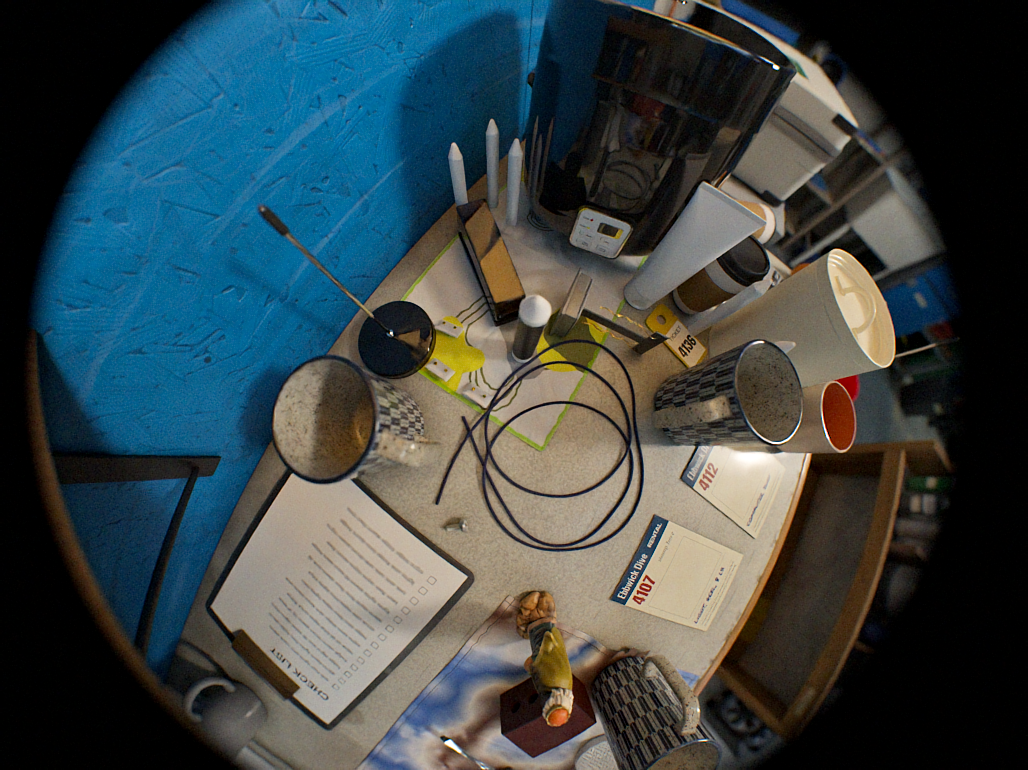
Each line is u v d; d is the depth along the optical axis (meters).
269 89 0.092
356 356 0.281
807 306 0.151
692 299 0.262
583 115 0.150
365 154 0.181
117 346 0.089
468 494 0.249
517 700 0.177
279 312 0.199
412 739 0.175
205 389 0.162
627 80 0.115
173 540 0.103
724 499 0.240
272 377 0.226
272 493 0.242
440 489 0.248
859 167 0.829
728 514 0.235
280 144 0.121
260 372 0.210
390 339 0.265
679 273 0.218
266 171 0.125
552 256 0.308
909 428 1.096
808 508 0.924
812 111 0.164
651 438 0.260
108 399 0.091
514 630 0.215
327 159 0.157
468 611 0.221
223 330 0.157
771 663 0.619
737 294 0.207
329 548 0.229
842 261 0.146
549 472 0.254
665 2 0.091
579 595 0.224
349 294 0.181
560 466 0.255
